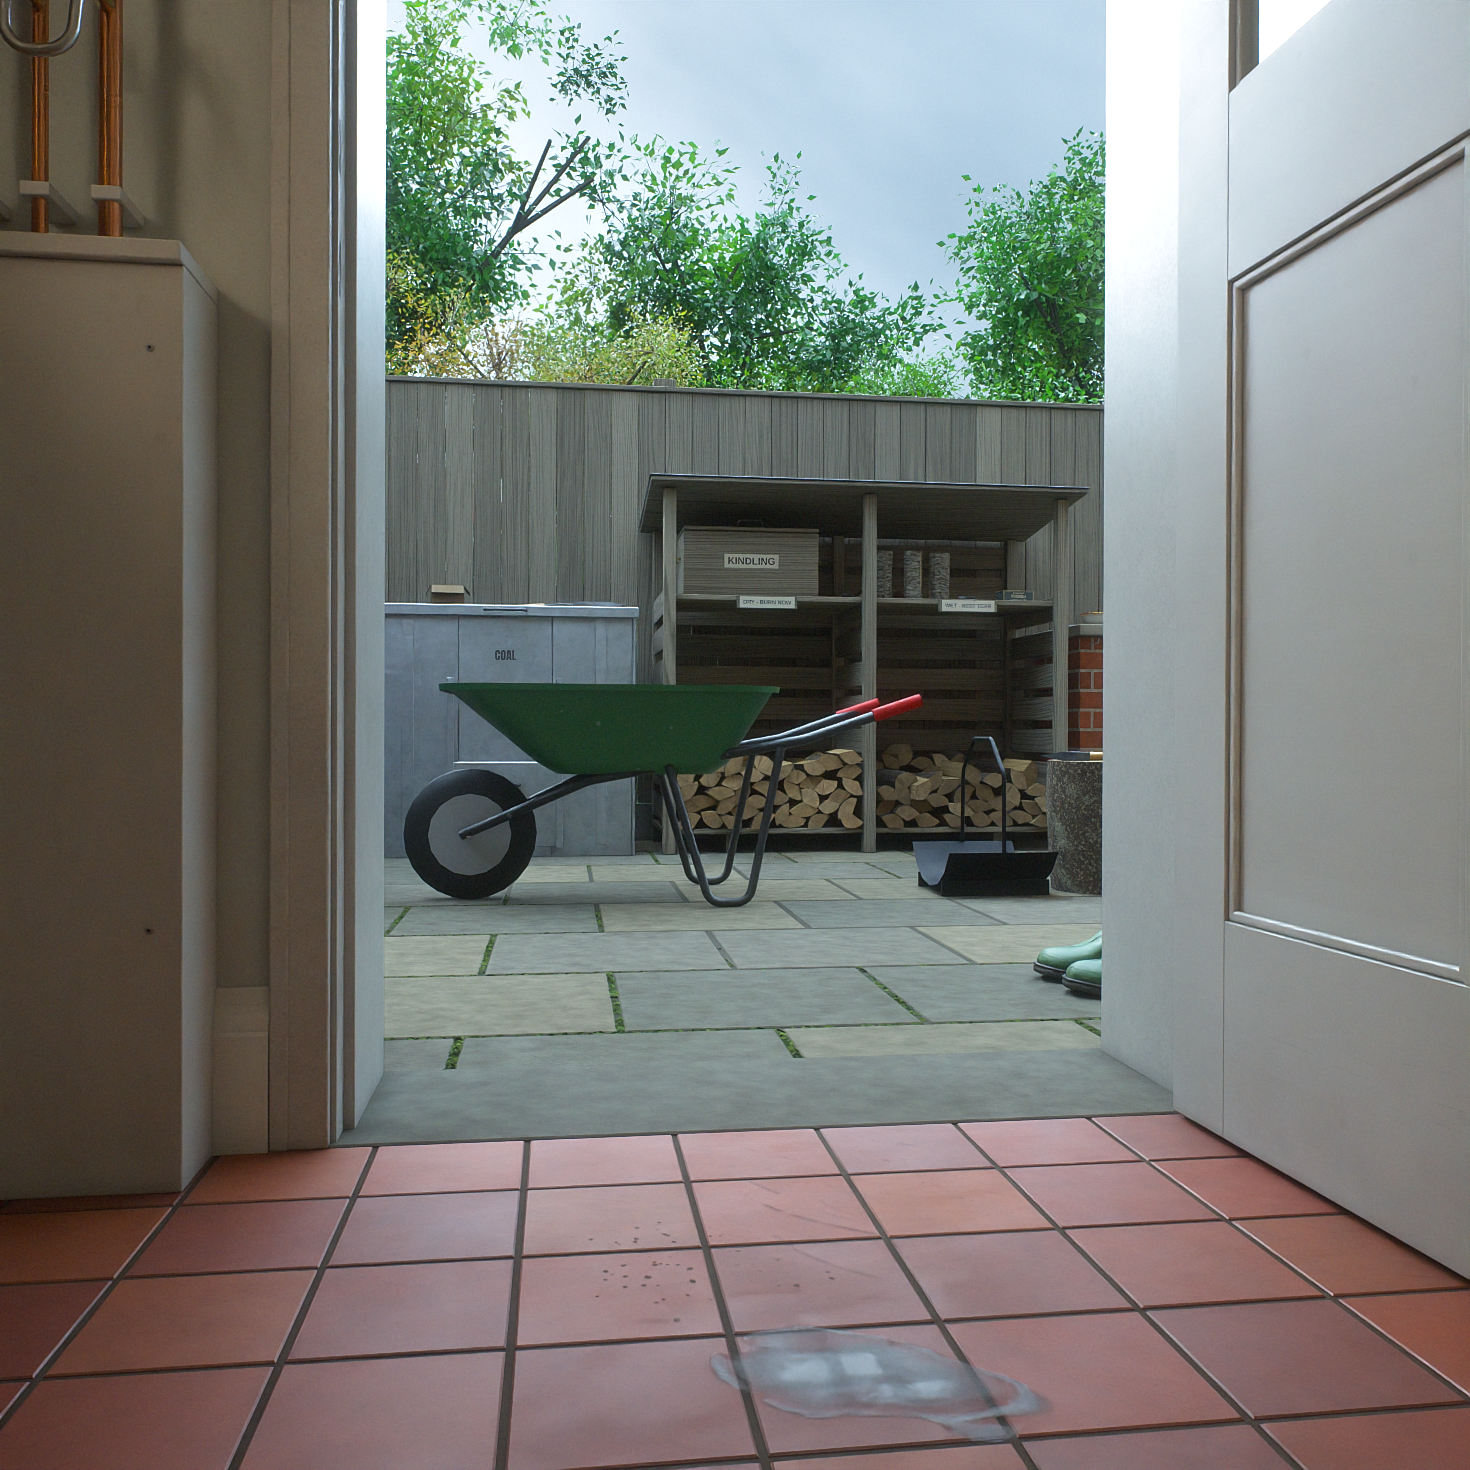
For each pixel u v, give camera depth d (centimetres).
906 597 470.5
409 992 212.4
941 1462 76.4
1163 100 157.2
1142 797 162.3
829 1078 159.7
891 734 517.4
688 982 221.5
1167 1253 107.1
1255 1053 129.3
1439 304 105.4
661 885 360.4
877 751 521.9
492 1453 77.1
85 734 119.0
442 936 270.1
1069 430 532.5
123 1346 90.3
